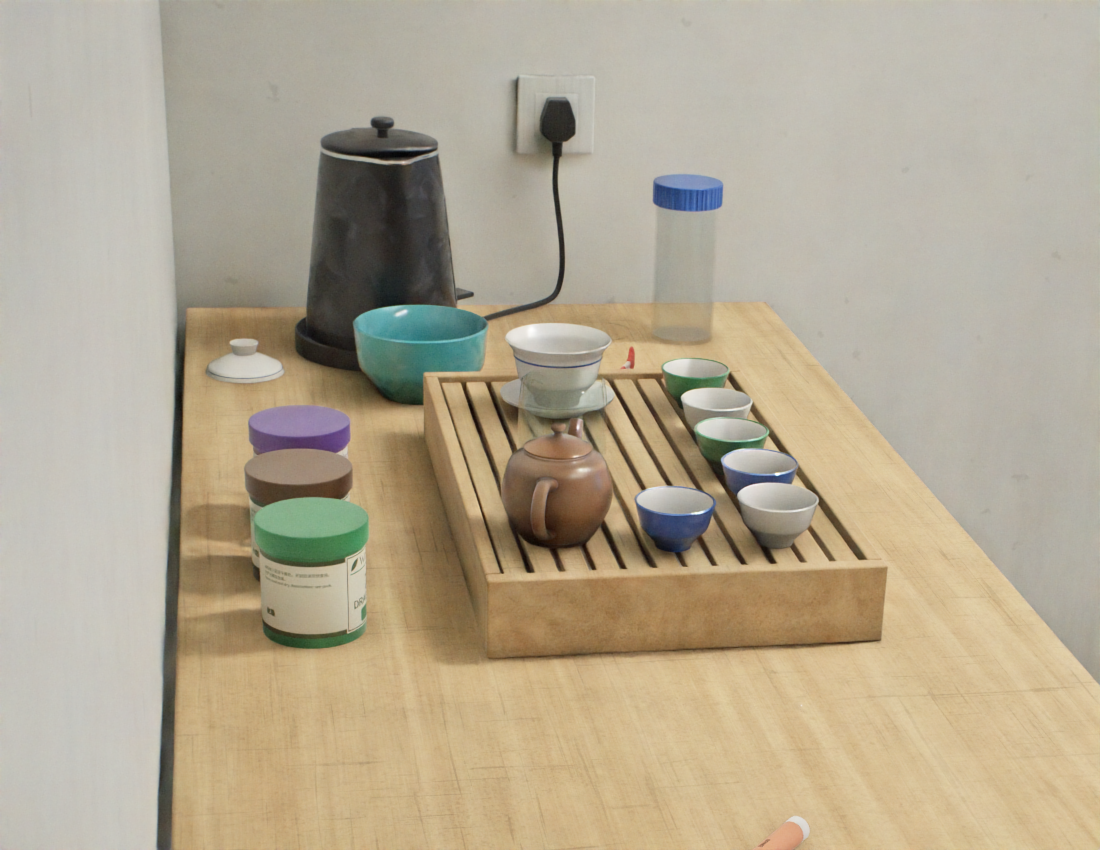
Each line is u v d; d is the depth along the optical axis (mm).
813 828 1338
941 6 2396
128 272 1288
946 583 1717
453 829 1316
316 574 1523
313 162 2323
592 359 1853
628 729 1452
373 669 1520
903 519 1845
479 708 1471
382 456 1929
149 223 1665
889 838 1331
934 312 2549
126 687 1071
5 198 596
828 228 2477
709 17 2347
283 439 1703
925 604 1675
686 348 2286
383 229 2112
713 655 1569
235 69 2266
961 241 2518
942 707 1507
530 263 2420
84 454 854
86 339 895
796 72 2393
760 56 2377
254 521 1533
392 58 2294
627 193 2410
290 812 1326
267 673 1506
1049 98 2467
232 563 1685
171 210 2313
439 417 1844
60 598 713
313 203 2341
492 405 1900
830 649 1588
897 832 1339
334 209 2119
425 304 2157
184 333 2371
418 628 1588
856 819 1352
